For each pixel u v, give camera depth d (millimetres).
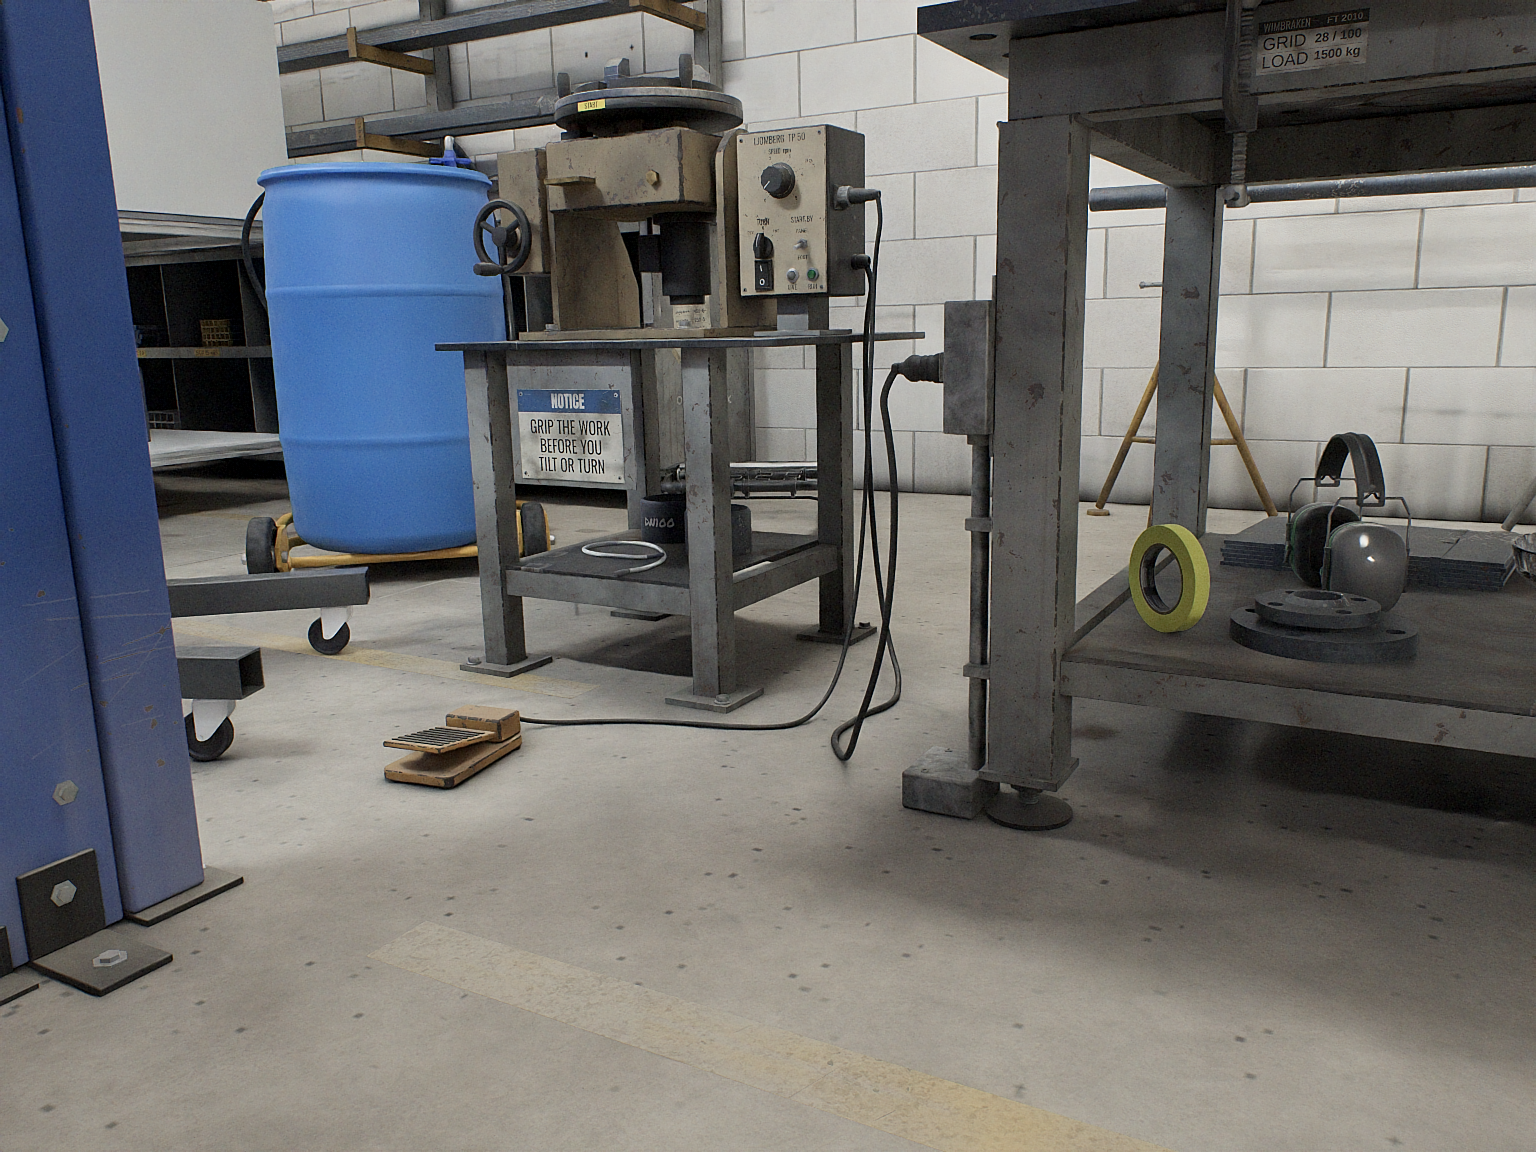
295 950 1117
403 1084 914
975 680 1377
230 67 3689
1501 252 3057
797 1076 912
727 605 1799
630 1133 853
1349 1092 881
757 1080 909
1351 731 1178
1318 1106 866
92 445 1098
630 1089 902
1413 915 1135
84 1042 980
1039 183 1207
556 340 1922
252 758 1626
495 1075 923
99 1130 871
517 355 1866
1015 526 1289
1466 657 1265
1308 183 2896
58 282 1060
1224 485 3495
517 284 4398
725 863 1276
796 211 1763
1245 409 3428
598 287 2091
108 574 1122
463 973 1069
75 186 1066
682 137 1778
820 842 1322
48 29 1036
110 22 3362
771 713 1763
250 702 1874
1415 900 1163
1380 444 3275
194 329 4776
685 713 1772
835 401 2078
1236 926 1121
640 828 1369
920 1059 930
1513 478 3138
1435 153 1716
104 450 1109
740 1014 996
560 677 1969
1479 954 1064
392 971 1076
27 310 1049
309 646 2201
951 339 1267
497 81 4507
